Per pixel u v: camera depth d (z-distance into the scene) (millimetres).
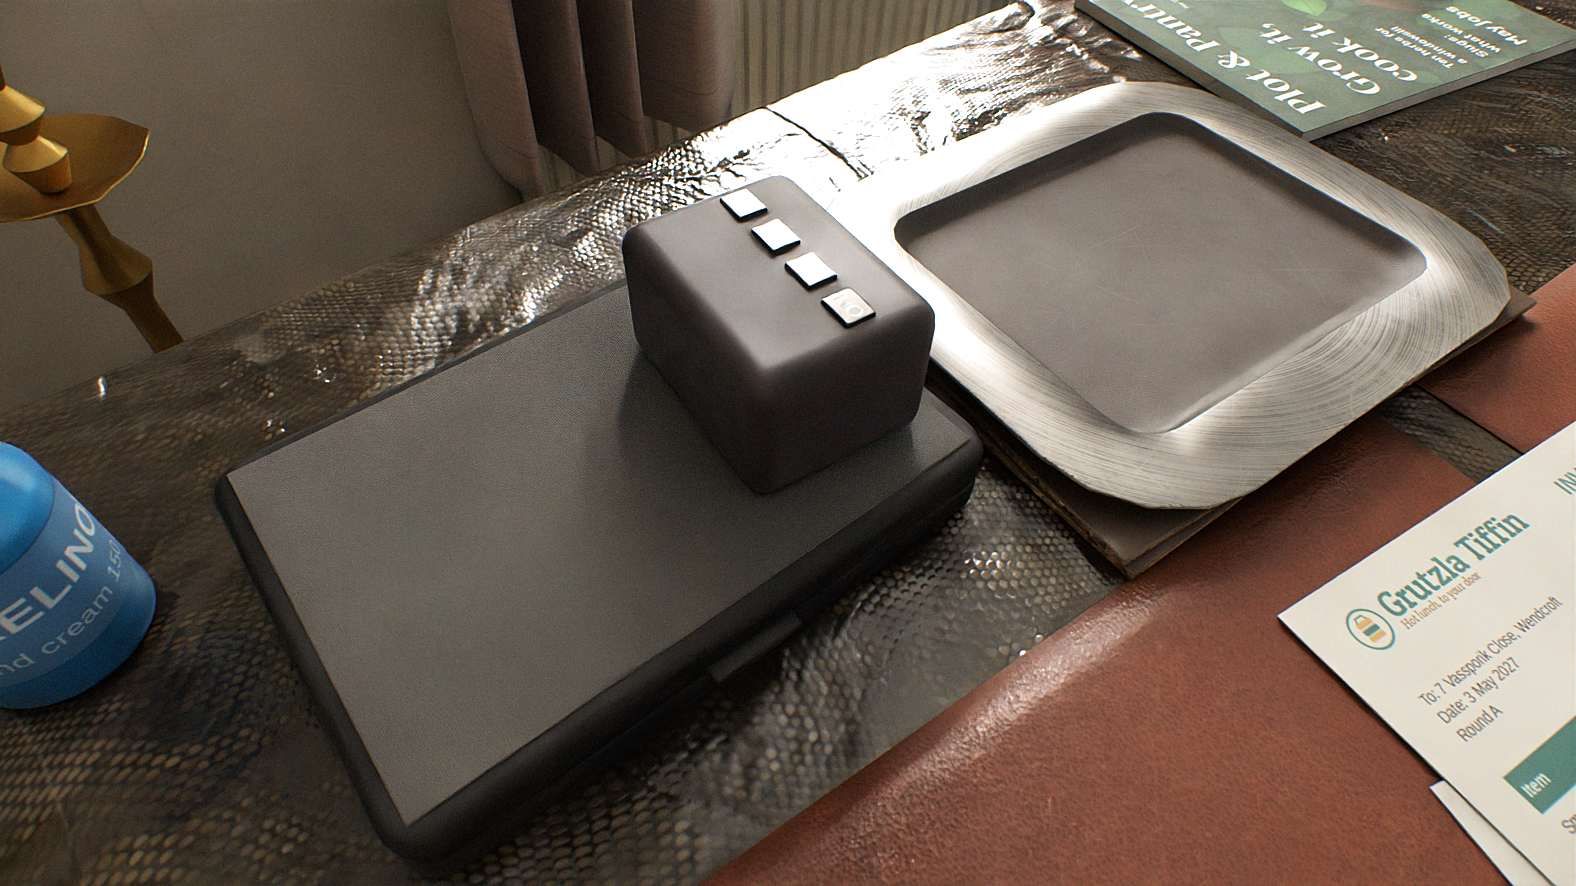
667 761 289
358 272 438
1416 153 529
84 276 753
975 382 372
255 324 413
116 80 934
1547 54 605
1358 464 373
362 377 397
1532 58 598
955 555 342
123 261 756
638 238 313
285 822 275
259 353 403
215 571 332
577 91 1036
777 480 303
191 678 305
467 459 323
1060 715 300
